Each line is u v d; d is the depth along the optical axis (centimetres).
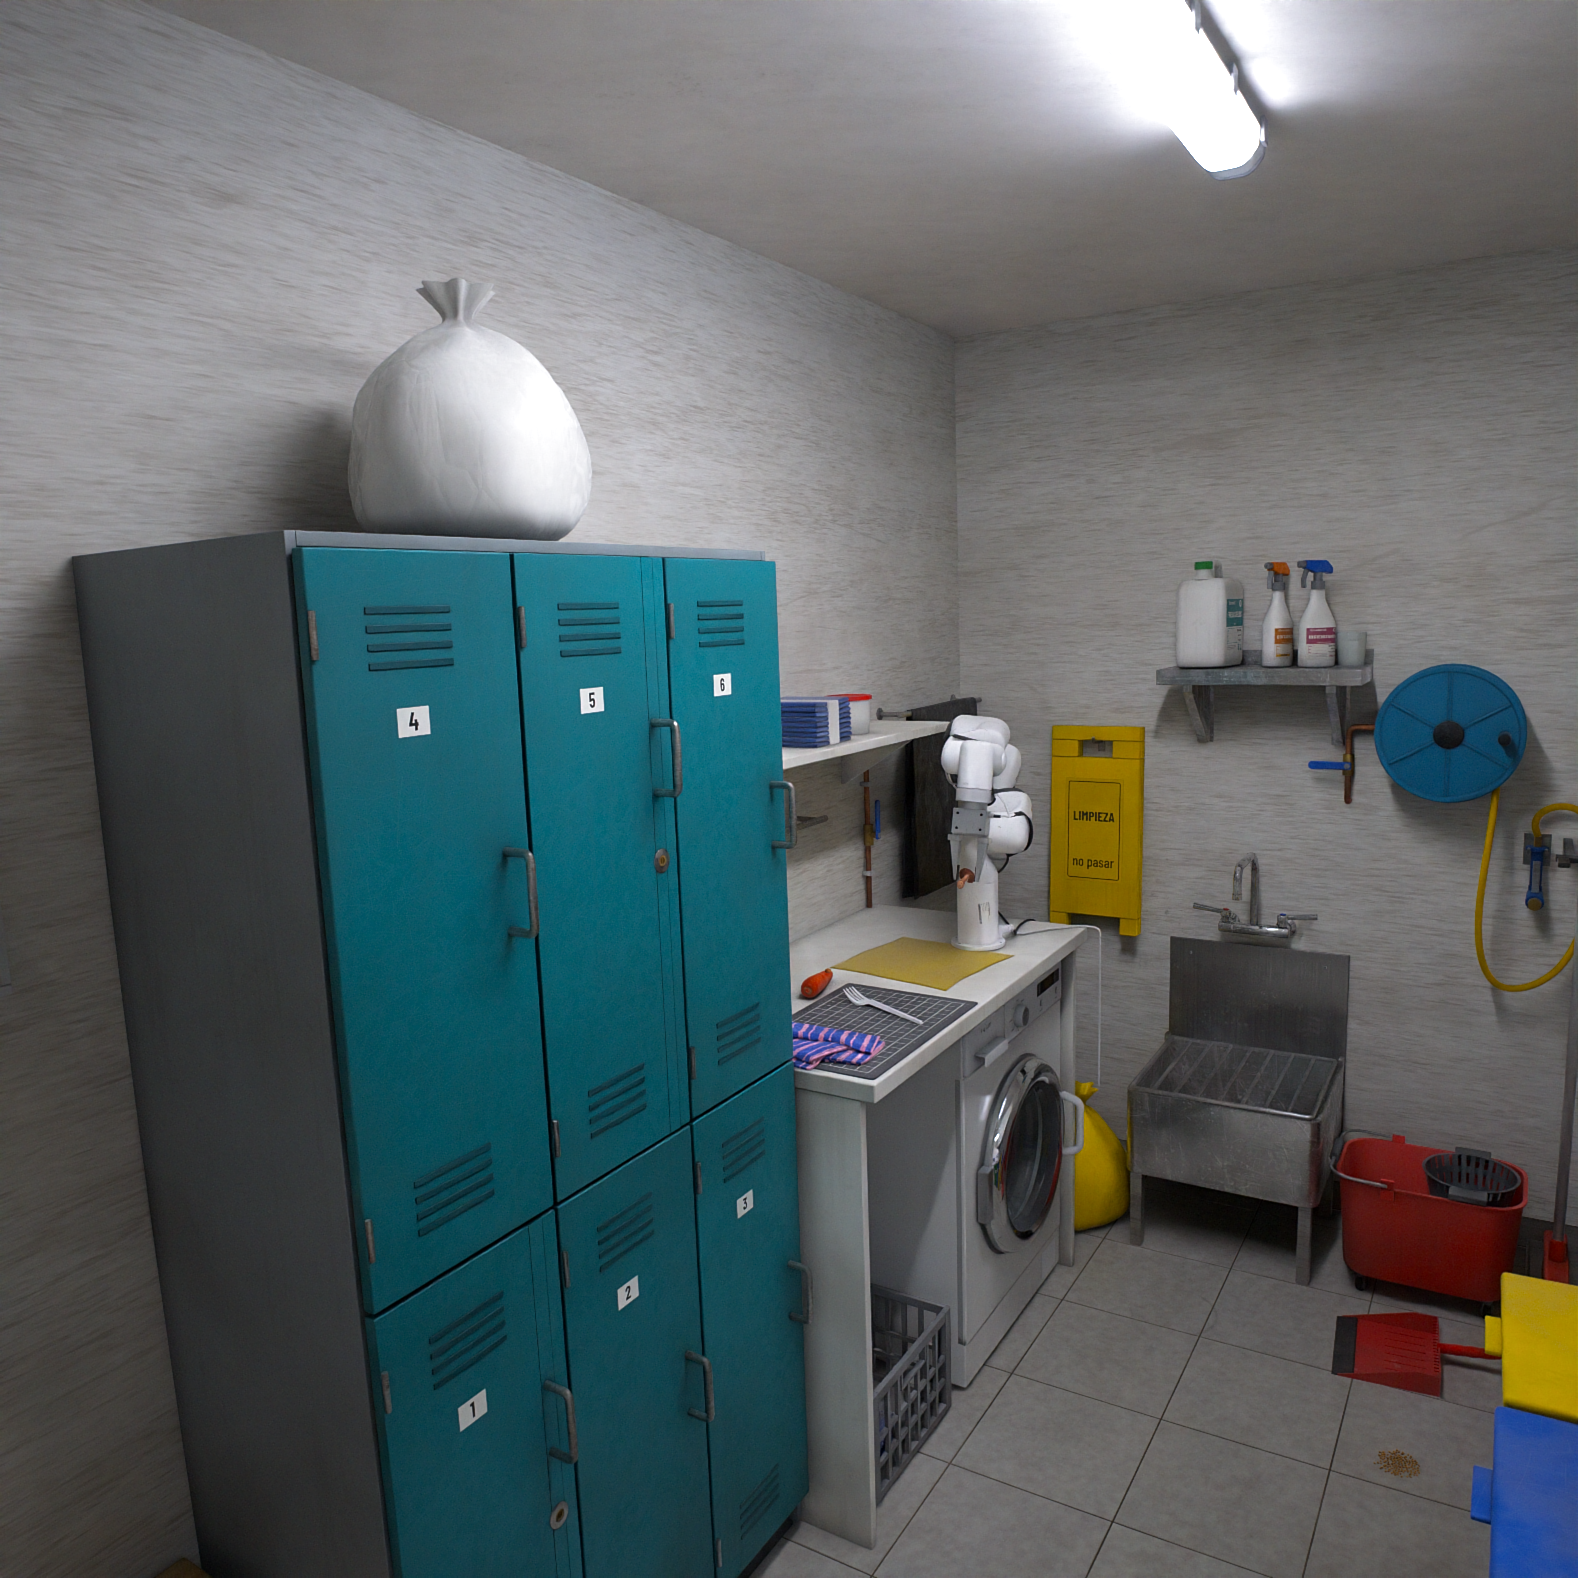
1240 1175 297.0
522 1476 152.9
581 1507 163.2
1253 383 311.8
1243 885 331.2
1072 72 178.1
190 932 139.8
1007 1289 275.4
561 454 161.0
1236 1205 334.4
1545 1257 278.3
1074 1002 297.2
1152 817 342.2
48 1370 144.3
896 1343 265.4
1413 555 297.5
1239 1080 336.6
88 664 144.0
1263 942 330.3
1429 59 175.1
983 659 363.1
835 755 256.2
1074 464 340.1
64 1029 144.9
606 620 159.7
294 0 148.3
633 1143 169.7
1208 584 305.1
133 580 136.3
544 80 174.8
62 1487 146.0
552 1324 156.7
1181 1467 232.2
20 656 138.8
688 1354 182.3
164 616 133.8
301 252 168.0
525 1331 152.4
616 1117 166.2
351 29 156.6
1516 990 287.1
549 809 152.2
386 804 130.4
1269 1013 330.9
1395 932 311.8
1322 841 318.5
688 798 177.2
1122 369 329.2
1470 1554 205.9
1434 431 291.1
